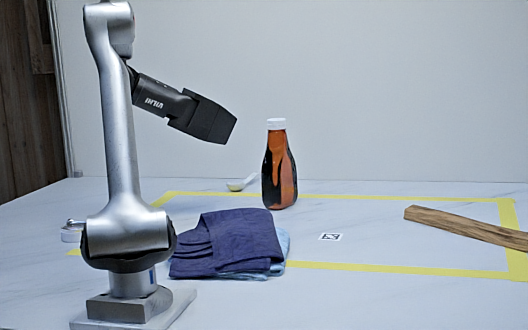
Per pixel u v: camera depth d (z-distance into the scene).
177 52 1.664
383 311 0.874
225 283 1.001
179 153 1.725
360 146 1.579
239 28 1.603
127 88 0.966
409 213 1.255
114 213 0.871
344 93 1.562
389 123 1.546
